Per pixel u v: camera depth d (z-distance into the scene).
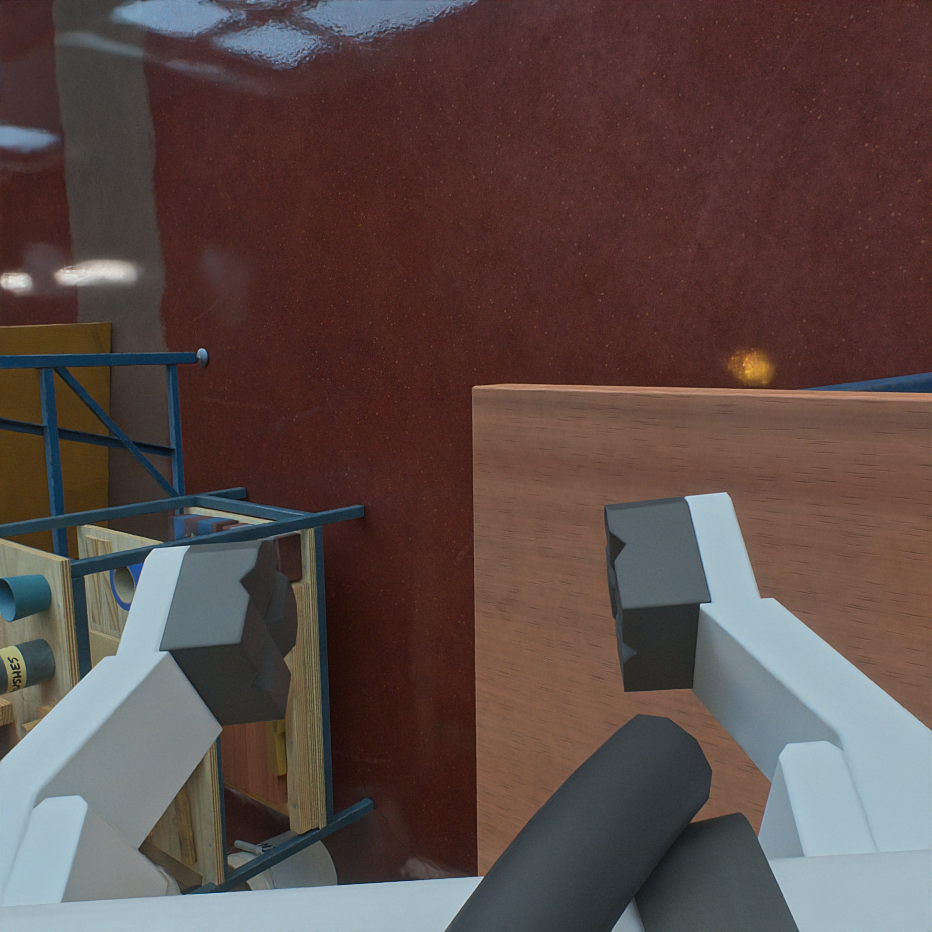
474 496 0.397
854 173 1.269
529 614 0.386
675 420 0.330
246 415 2.254
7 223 2.957
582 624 0.368
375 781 2.113
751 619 0.092
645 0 1.436
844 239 1.289
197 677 0.104
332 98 1.916
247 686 0.106
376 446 1.966
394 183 1.833
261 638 0.106
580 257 1.574
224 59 2.131
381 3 1.794
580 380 1.606
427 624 1.935
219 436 2.340
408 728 2.016
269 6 2.007
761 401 0.308
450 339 1.790
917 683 0.287
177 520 2.098
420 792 2.018
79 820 0.086
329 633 2.153
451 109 1.715
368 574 2.036
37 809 0.087
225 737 2.115
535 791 0.396
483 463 0.391
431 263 1.797
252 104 2.087
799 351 1.351
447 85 1.714
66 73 2.599
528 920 0.056
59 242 2.751
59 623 1.510
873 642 0.294
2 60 2.836
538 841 0.061
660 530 0.102
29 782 0.089
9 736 1.711
